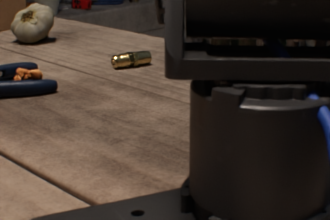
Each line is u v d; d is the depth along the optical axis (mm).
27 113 422
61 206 290
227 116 224
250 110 219
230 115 223
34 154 352
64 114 420
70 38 663
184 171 328
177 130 388
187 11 231
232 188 232
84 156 349
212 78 227
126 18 3657
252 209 231
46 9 635
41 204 292
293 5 227
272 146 222
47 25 629
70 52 598
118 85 486
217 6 229
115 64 528
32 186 311
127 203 271
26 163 344
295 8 228
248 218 233
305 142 223
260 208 230
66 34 684
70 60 567
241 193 230
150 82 493
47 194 302
